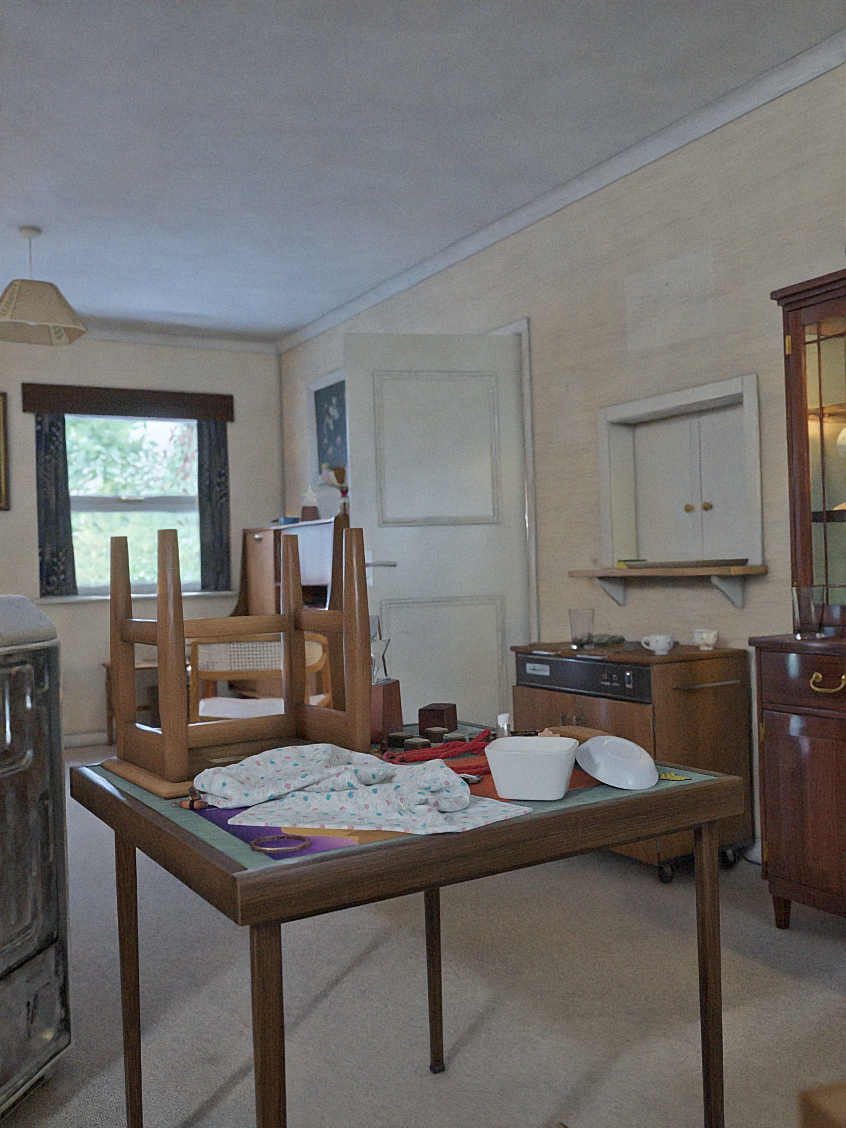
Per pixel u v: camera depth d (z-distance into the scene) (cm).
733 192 332.9
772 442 322.0
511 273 441.8
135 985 169.0
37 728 199.7
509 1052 207.6
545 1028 217.8
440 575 429.0
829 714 253.4
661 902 295.6
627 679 315.3
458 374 430.6
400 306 527.8
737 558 352.8
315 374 621.8
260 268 499.2
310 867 108.0
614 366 385.7
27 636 195.9
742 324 331.2
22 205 404.2
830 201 300.9
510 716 434.5
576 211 402.6
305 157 366.6
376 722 180.3
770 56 302.8
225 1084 198.2
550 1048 208.7
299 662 180.1
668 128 350.0
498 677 433.6
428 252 482.4
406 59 298.0
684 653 316.7
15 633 192.0
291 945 271.1
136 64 295.6
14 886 190.5
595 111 336.5
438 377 429.1
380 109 330.1
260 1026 107.5
